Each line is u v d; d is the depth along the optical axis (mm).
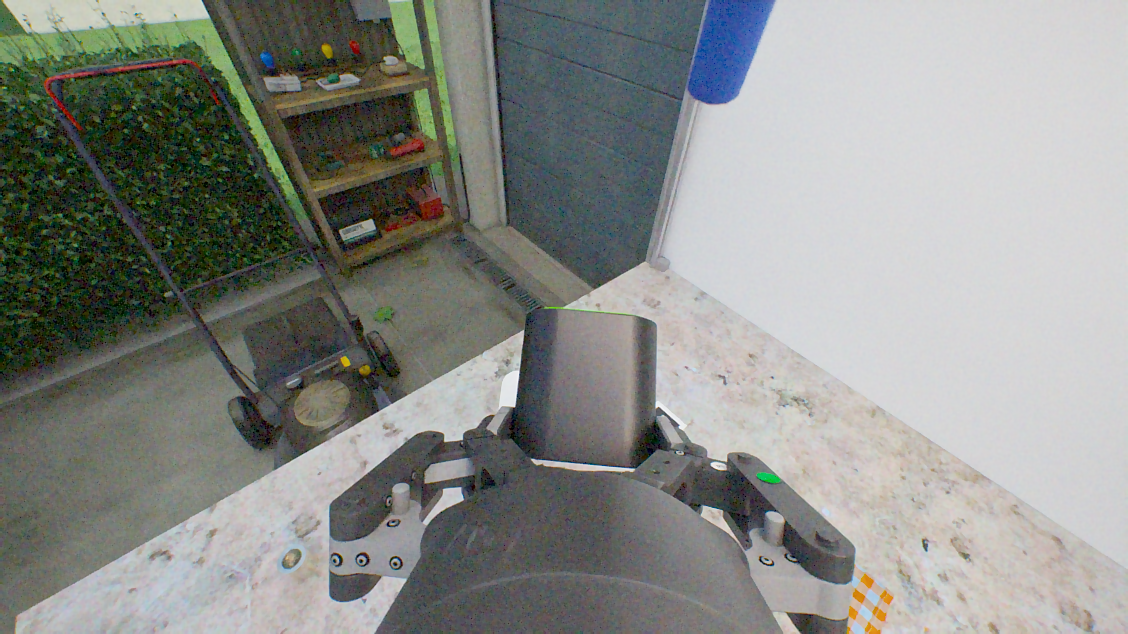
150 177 1461
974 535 617
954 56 499
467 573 54
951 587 567
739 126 747
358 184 1822
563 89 1560
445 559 61
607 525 60
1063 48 434
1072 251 494
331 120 1916
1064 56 435
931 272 616
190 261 1663
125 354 1679
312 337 1568
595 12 1294
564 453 173
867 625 527
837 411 766
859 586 557
